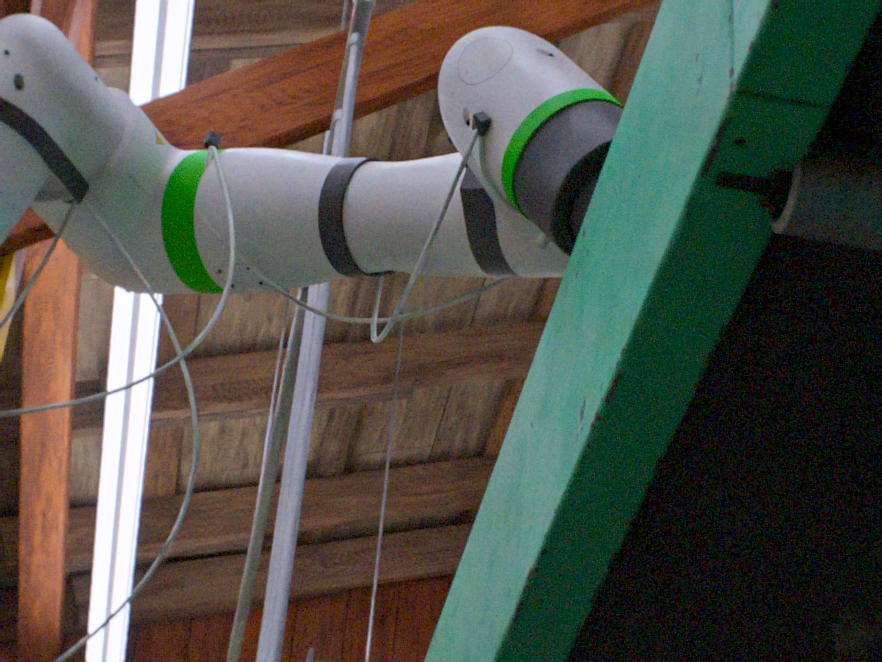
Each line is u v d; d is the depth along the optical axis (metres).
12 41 1.664
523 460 1.353
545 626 1.301
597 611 1.338
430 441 7.618
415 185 1.646
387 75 4.194
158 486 7.310
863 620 1.325
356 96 4.146
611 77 6.129
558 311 1.306
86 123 1.693
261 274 1.711
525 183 1.430
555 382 1.272
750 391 1.134
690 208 0.971
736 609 1.324
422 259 1.499
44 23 1.682
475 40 1.503
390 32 4.265
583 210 1.396
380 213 1.659
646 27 5.917
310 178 1.698
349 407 7.201
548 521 1.214
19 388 6.590
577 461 1.152
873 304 1.067
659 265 1.009
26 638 7.325
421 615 7.959
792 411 1.147
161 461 7.178
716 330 1.045
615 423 1.117
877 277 1.049
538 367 1.353
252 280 1.739
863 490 1.205
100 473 7.230
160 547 7.286
